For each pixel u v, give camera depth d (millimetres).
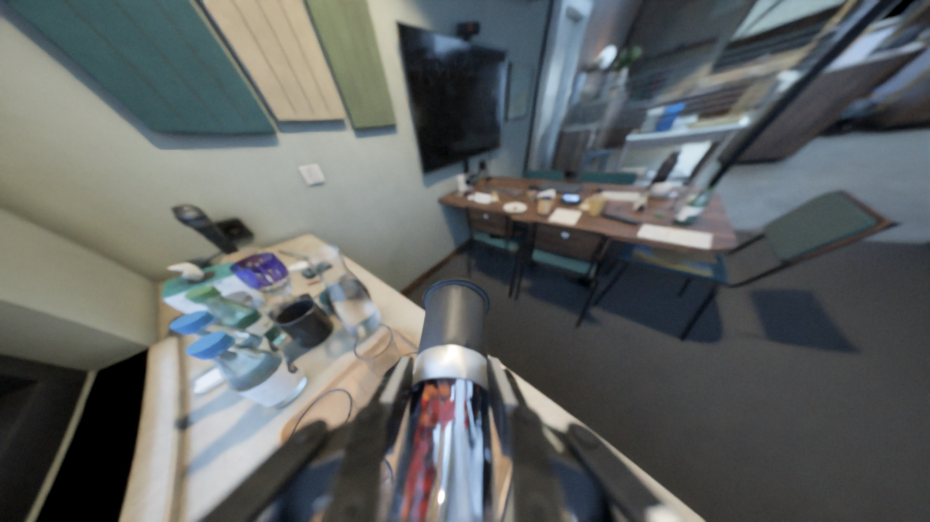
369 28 1024
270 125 858
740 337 1351
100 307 559
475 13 1513
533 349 1336
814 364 1245
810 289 1616
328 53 933
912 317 1453
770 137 3427
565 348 1327
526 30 2031
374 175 1265
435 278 2013
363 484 53
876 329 1396
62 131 662
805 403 1116
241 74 805
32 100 639
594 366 1233
